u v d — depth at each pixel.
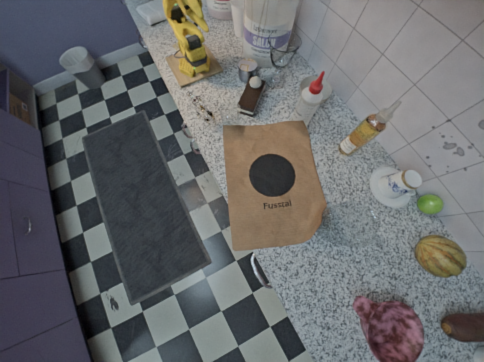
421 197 0.452
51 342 0.832
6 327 0.695
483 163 0.331
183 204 1.366
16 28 1.229
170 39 0.674
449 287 0.409
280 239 0.445
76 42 1.525
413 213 0.469
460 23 0.272
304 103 0.438
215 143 0.529
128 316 1.127
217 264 1.241
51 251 1.093
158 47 0.659
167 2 0.427
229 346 1.085
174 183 1.419
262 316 1.142
